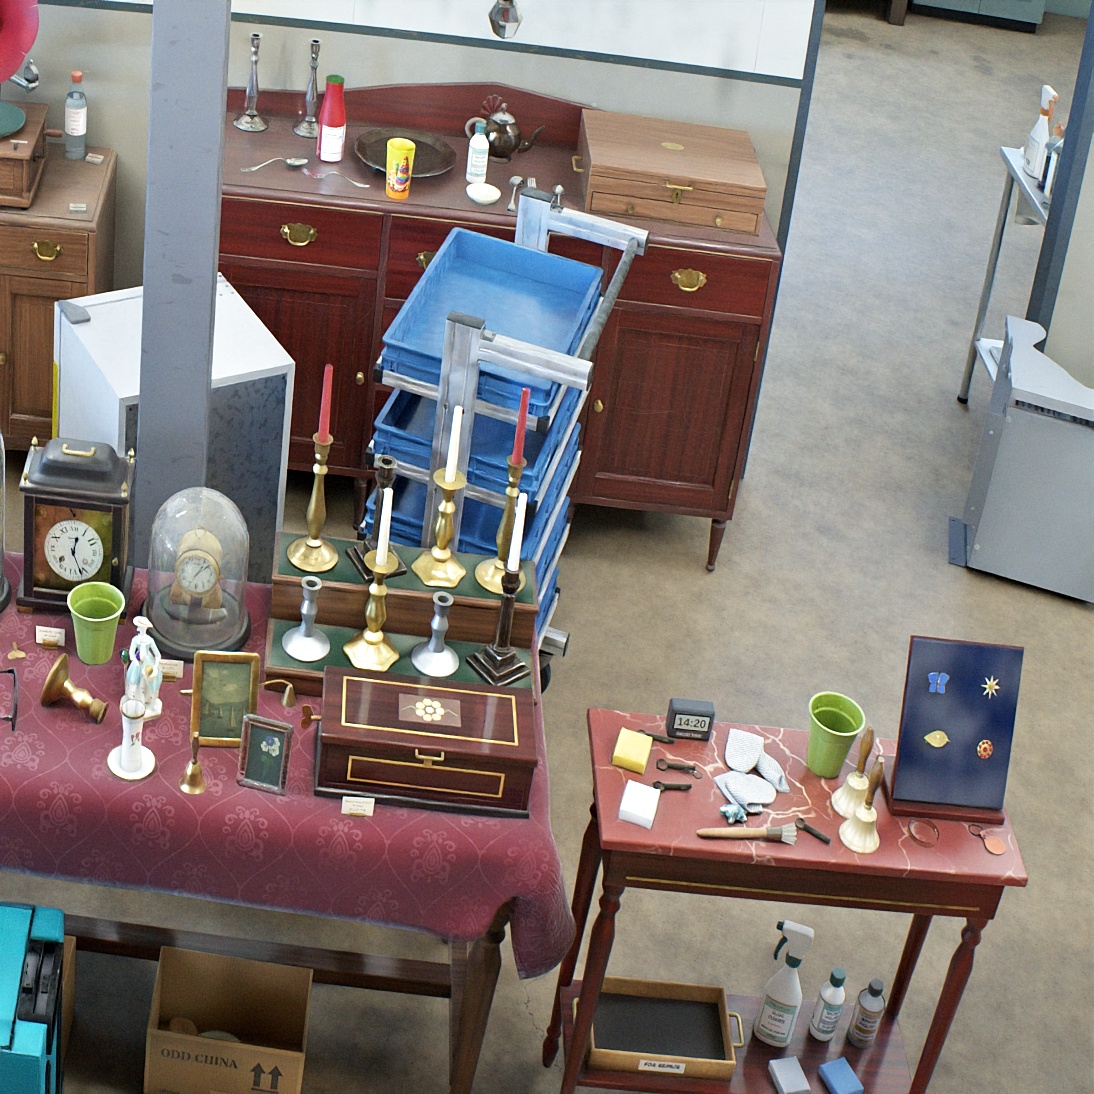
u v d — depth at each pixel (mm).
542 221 4481
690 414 5221
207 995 4004
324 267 5228
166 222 3797
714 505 5322
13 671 3696
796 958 3608
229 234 5236
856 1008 3662
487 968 3512
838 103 8439
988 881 3223
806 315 6739
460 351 3987
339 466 5484
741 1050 3687
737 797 3376
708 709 3512
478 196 5159
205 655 3535
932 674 3324
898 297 6881
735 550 5527
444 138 5481
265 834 3419
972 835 3304
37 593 3884
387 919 3440
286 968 3928
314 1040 4030
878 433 6080
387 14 5420
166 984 4013
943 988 3411
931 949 4197
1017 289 6975
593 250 5063
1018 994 4065
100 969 4195
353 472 5484
